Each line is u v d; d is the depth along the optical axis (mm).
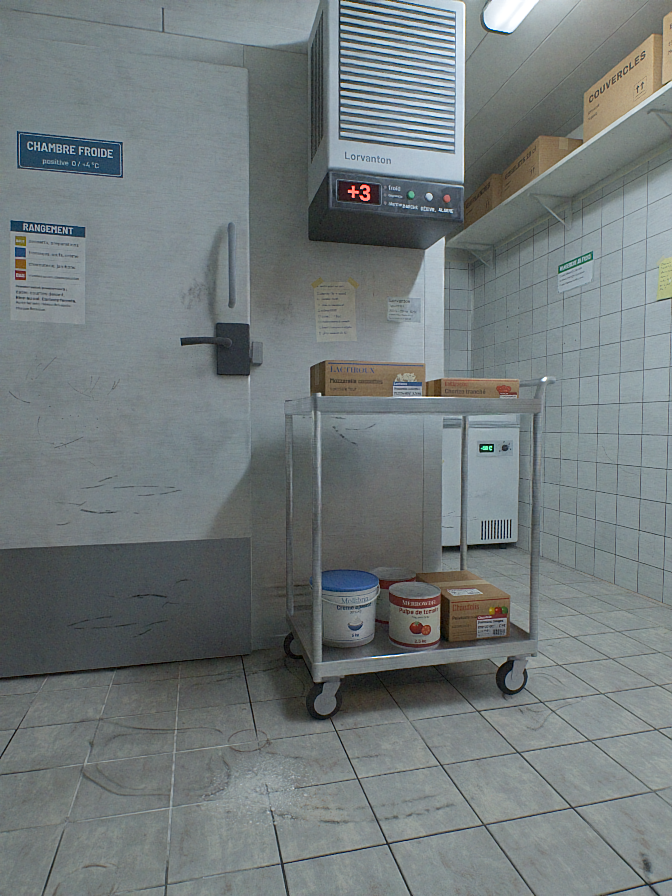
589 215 2917
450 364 4175
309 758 1334
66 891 947
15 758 1328
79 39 1750
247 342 1833
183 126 1764
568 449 3113
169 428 1801
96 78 1697
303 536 2005
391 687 1696
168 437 1801
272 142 1910
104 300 1735
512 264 3637
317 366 1553
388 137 1698
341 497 2032
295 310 1958
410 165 1720
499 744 1391
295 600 2009
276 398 1957
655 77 2110
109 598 1781
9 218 1660
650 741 1399
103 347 1741
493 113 2865
